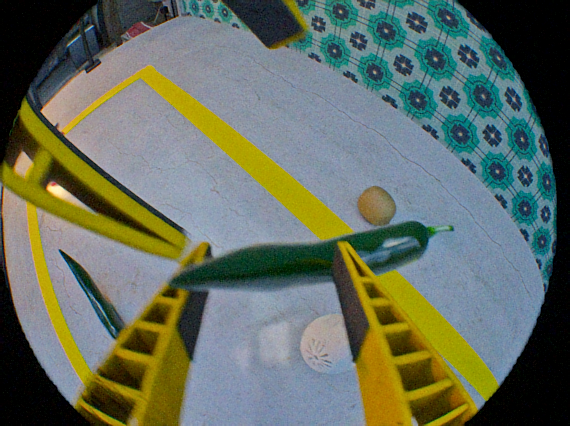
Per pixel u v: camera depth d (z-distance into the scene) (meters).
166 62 0.498
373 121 0.402
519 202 0.290
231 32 0.560
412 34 0.281
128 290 0.276
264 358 0.249
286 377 0.240
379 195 0.282
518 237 0.307
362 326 0.067
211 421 0.212
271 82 0.444
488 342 0.236
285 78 0.450
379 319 0.074
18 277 0.260
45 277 0.271
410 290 0.280
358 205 0.307
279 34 0.071
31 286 0.260
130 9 2.220
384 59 0.362
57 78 2.401
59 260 0.287
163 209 0.326
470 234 0.312
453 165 0.367
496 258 0.293
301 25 0.066
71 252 0.294
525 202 0.275
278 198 0.333
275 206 0.329
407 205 0.331
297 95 0.426
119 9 2.042
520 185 0.273
